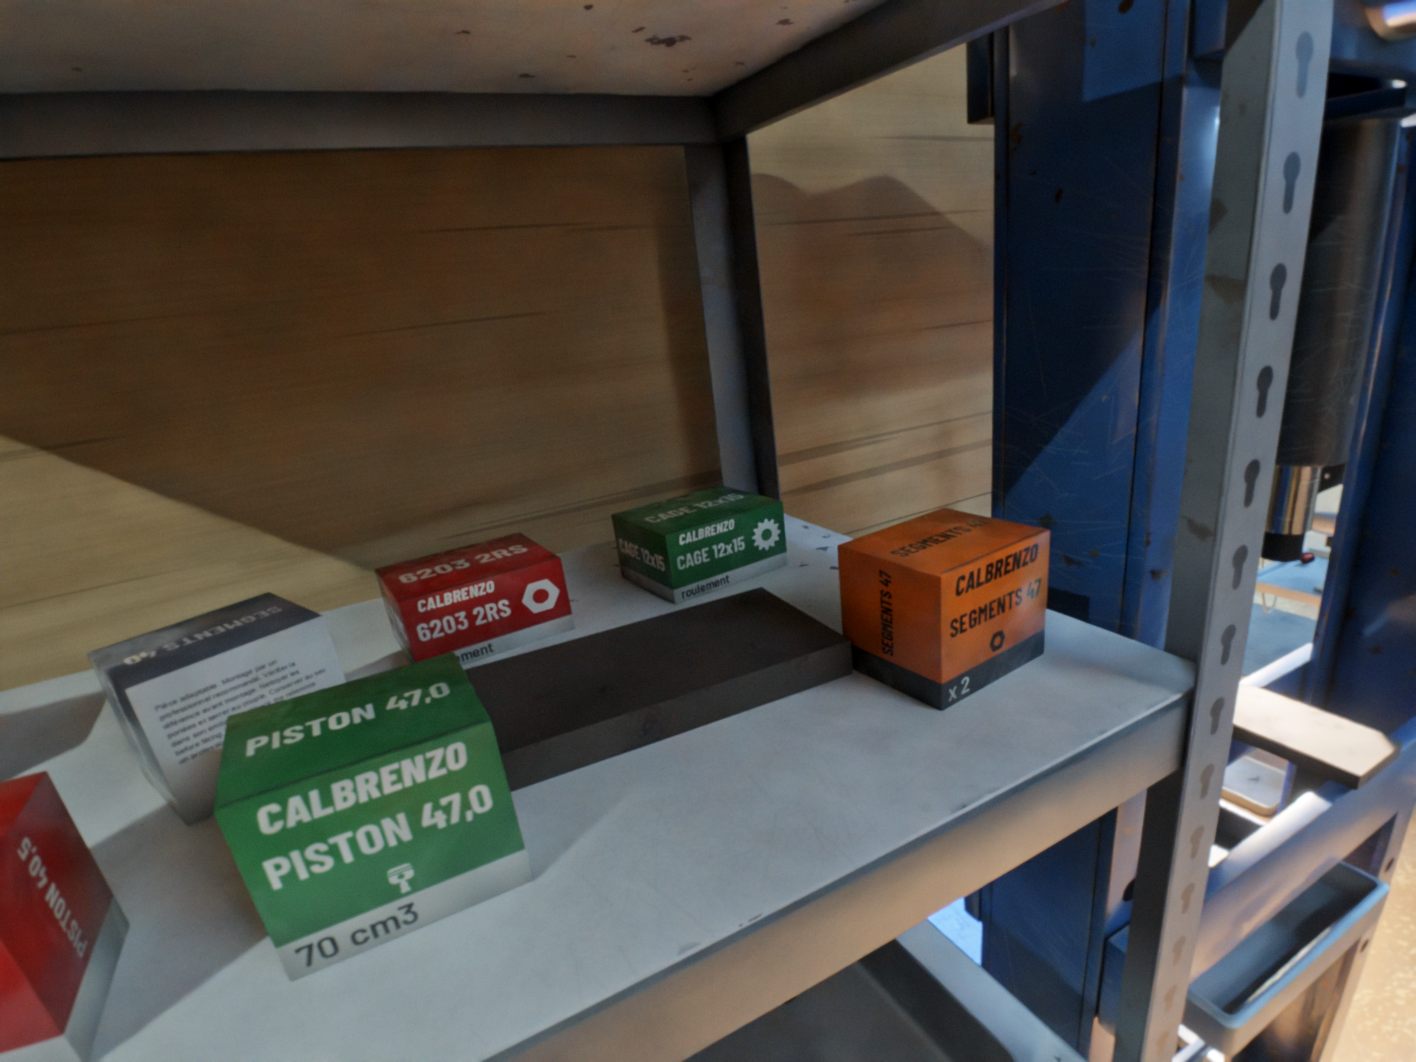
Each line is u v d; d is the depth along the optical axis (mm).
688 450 673
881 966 537
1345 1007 986
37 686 439
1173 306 404
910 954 506
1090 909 570
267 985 220
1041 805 282
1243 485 286
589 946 223
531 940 227
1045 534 337
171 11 302
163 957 233
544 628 433
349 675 414
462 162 528
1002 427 523
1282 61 232
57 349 450
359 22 338
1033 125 440
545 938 227
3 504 456
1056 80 420
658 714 320
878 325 736
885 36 388
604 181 577
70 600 485
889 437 780
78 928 216
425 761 222
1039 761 285
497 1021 202
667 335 635
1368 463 812
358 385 534
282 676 316
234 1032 205
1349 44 386
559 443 615
